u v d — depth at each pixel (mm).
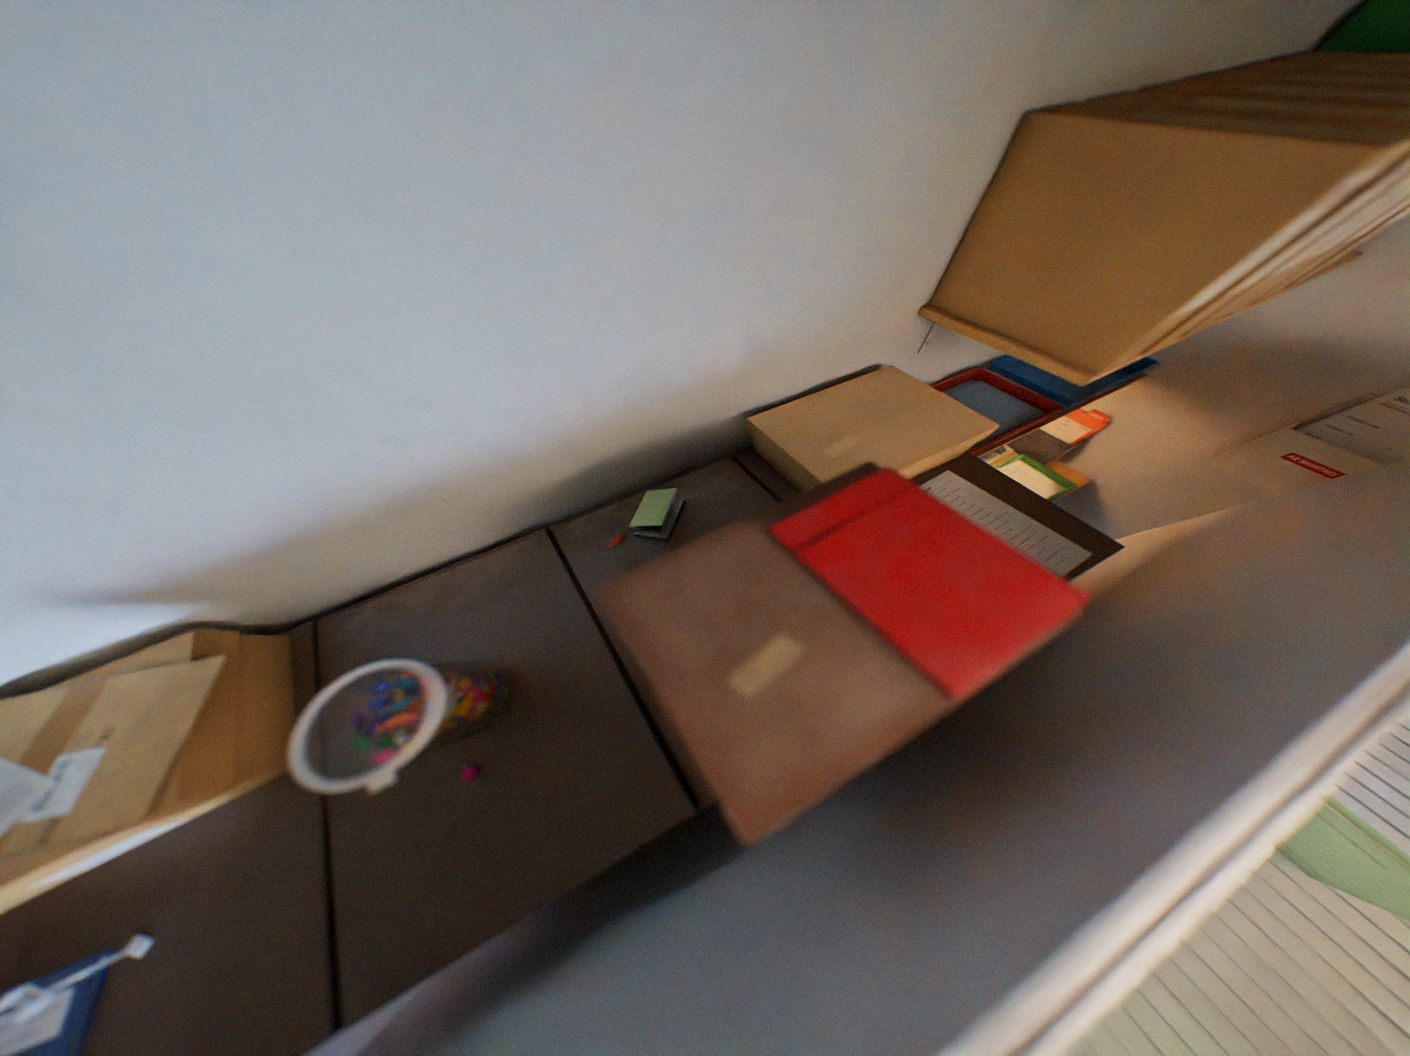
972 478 646
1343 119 311
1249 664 307
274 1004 341
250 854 405
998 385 926
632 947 350
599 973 337
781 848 385
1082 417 1134
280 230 231
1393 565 336
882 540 335
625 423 534
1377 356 692
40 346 227
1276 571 428
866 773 448
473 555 652
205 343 259
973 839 274
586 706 471
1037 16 322
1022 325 525
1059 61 365
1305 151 287
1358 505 485
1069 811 257
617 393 477
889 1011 194
